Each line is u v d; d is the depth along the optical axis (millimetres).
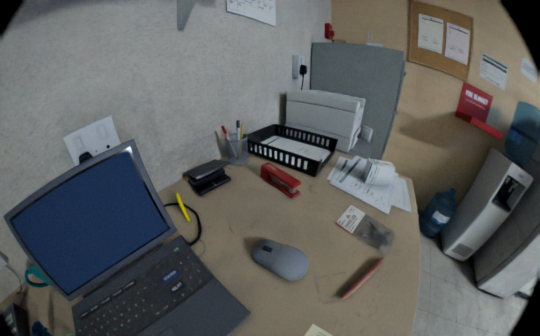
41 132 135
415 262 225
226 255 291
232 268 268
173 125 435
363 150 730
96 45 170
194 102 460
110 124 259
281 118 894
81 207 169
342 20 889
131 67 267
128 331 127
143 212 261
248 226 354
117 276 205
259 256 265
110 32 179
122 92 278
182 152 495
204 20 343
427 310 464
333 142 649
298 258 249
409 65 751
